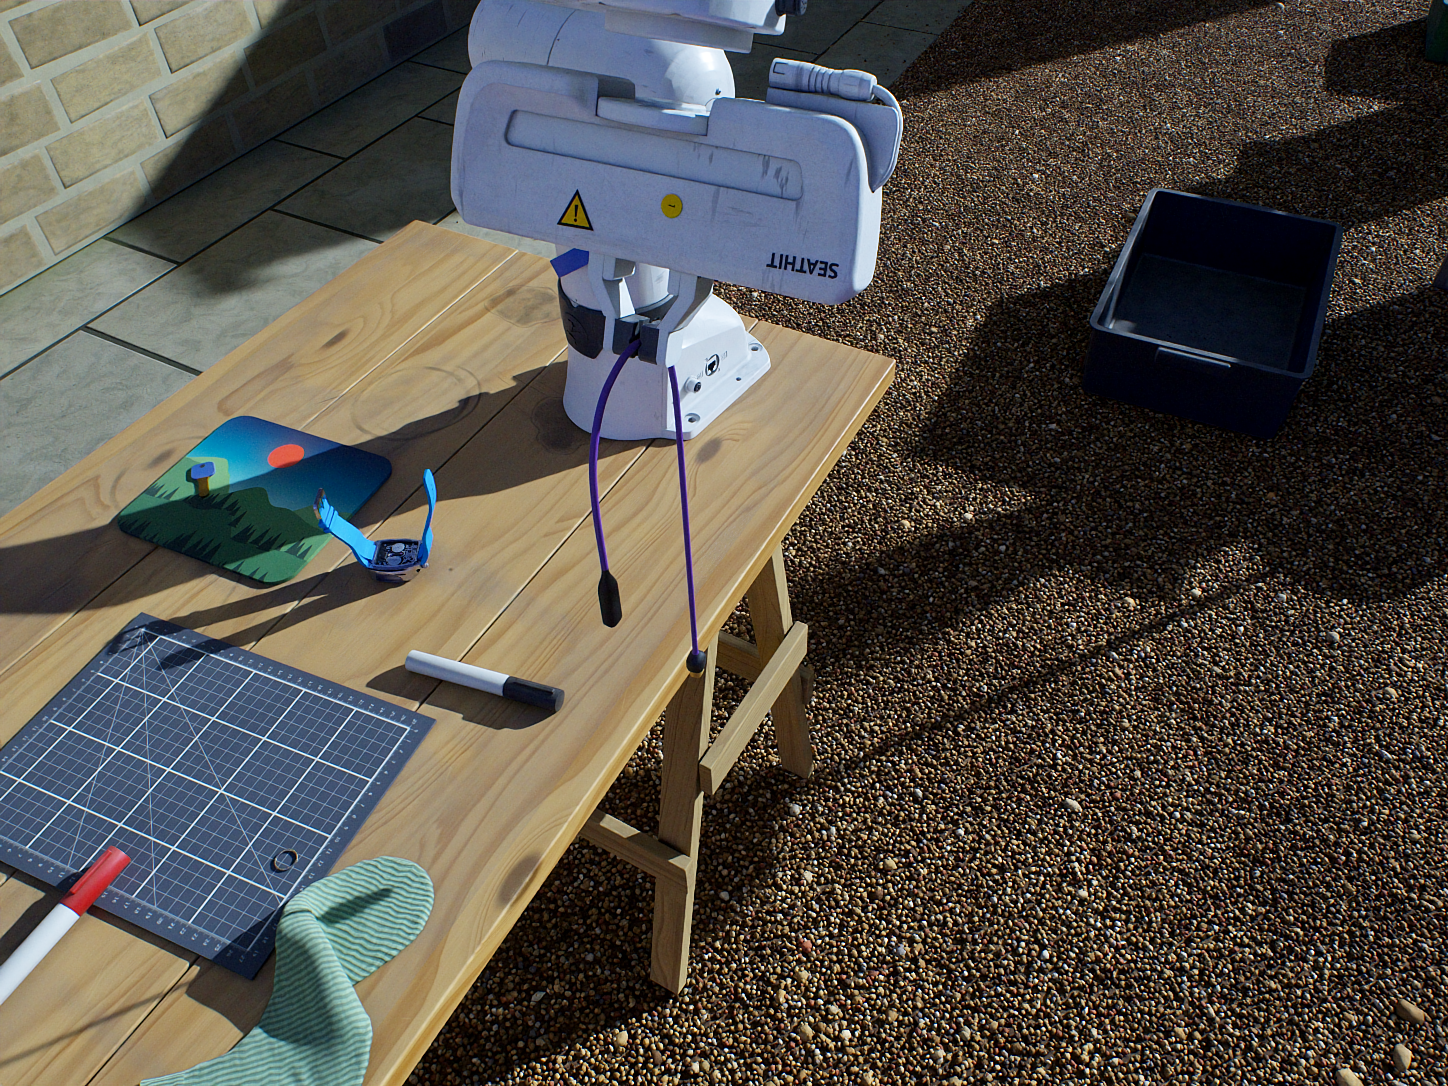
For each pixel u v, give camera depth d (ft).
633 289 3.208
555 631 3.007
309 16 10.506
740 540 3.228
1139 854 5.197
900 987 4.806
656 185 1.547
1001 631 6.168
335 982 2.273
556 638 2.990
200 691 2.885
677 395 1.878
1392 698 5.767
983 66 11.288
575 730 2.781
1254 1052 4.579
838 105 1.460
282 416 3.687
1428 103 10.437
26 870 2.541
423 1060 4.642
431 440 3.580
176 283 8.850
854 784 5.492
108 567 3.223
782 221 1.494
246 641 3.013
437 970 2.362
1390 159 9.726
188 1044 2.269
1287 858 5.159
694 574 3.139
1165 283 8.419
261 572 3.171
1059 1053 4.598
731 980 4.848
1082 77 11.052
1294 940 4.891
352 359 3.899
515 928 5.022
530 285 4.196
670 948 4.603
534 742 2.759
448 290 4.188
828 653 6.073
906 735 5.708
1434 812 5.302
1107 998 4.749
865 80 1.435
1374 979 4.774
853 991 4.782
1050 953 4.877
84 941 2.430
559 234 1.631
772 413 3.627
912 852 5.226
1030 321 8.172
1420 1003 4.698
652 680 2.883
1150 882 5.111
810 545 6.652
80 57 8.727
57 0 8.430
